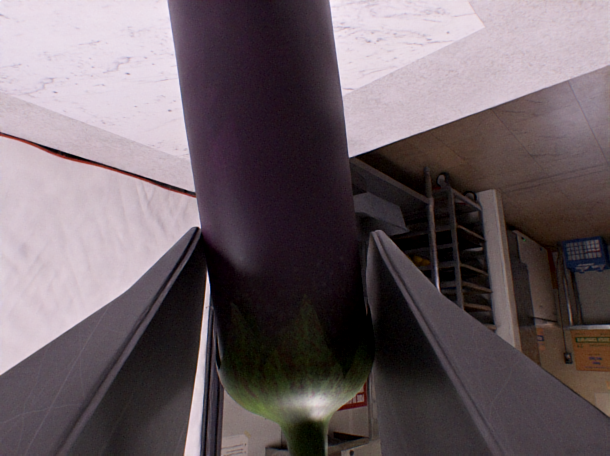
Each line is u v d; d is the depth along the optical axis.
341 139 0.092
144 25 0.440
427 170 2.537
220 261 0.082
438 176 2.645
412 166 2.553
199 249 0.089
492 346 0.058
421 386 0.063
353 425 2.585
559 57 0.488
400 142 2.256
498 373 0.053
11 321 0.641
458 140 2.233
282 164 0.081
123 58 0.491
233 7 0.090
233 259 0.080
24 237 0.672
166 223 0.872
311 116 0.086
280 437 2.136
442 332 0.060
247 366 0.075
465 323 0.063
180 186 0.881
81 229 0.736
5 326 0.633
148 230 0.835
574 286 4.539
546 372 0.054
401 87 0.544
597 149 2.331
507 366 0.054
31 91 0.555
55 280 0.696
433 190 2.940
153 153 0.732
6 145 0.669
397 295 0.074
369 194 2.262
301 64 0.089
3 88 0.549
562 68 0.507
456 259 2.422
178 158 0.751
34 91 0.555
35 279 0.677
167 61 0.495
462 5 0.413
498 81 0.531
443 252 2.951
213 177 0.085
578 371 4.448
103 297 0.743
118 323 0.060
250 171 0.081
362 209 2.155
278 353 0.073
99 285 0.741
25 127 0.648
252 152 0.082
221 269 0.082
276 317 0.075
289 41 0.090
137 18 0.431
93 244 0.745
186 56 0.095
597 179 2.742
